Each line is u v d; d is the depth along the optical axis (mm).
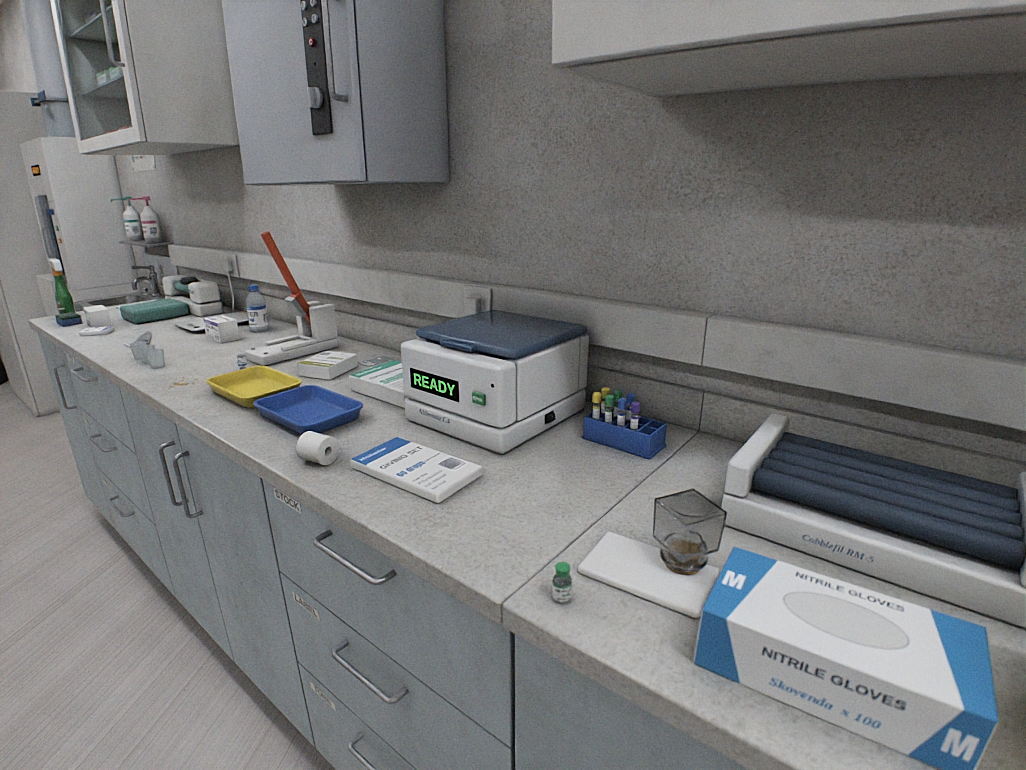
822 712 476
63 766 1300
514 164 1193
